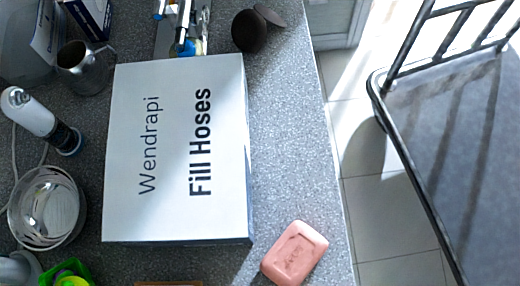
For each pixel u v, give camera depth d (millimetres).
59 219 567
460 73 1344
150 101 530
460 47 1381
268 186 590
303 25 685
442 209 1185
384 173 1527
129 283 544
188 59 550
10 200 527
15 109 444
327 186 589
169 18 612
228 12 697
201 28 680
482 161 1234
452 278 1384
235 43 662
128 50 676
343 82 1662
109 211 480
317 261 534
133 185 491
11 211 527
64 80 603
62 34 669
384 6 1796
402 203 1486
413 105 1304
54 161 609
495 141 1256
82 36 691
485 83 1330
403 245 1433
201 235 469
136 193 487
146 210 480
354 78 1667
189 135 512
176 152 505
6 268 481
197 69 545
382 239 1443
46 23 606
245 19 633
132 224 474
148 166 499
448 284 1378
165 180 492
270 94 640
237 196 484
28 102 464
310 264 527
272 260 529
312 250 531
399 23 1762
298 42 673
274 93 641
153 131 515
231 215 477
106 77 640
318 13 1473
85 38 689
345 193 1505
